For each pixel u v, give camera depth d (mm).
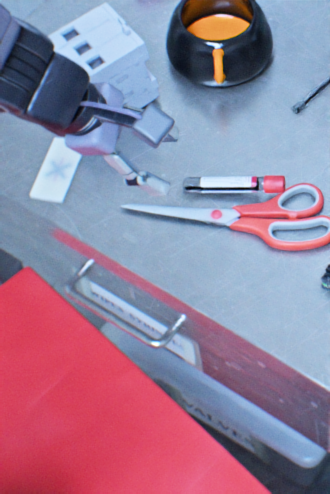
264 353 1061
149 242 1127
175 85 1253
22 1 2166
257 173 1181
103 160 1188
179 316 1156
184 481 1089
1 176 1173
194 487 1086
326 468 1697
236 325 1073
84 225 1138
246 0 1251
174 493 1082
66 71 853
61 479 1089
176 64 1241
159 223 1141
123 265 1112
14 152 1192
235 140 1208
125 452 1105
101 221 1141
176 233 1134
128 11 1320
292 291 1096
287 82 1259
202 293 1093
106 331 1828
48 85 847
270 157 1195
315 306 1087
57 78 850
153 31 1302
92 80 1146
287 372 1060
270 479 1686
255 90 1251
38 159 1187
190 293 1093
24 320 1190
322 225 1143
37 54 819
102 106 851
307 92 1251
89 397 1139
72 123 879
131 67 1172
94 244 1125
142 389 1145
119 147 1199
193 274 1106
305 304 1088
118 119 865
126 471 1094
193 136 1210
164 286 1097
